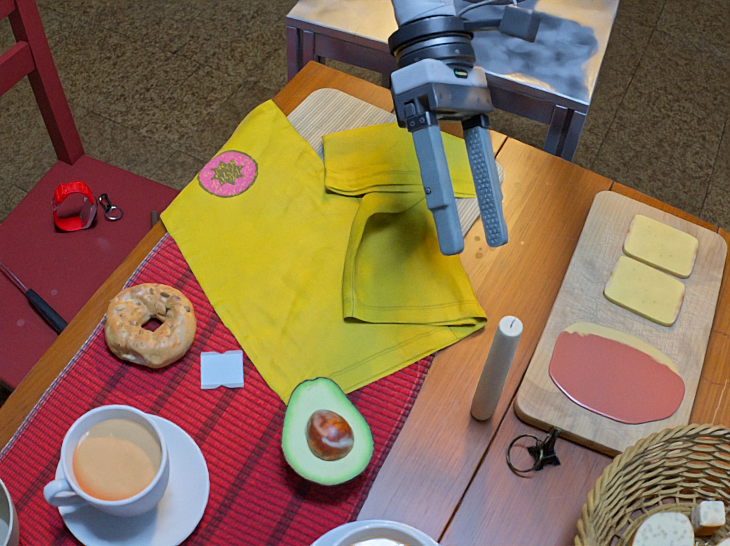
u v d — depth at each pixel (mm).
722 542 607
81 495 551
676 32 2405
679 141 2073
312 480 619
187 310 722
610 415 692
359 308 755
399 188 847
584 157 2004
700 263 812
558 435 649
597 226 834
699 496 657
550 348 737
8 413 670
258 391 706
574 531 641
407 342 744
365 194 847
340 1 1033
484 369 650
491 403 677
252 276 780
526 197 875
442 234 615
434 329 758
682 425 634
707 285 794
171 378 707
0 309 1080
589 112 2115
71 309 1092
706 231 841
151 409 686
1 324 1065
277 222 828
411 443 687
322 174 868
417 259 802
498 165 897
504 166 903
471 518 646
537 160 912
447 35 622
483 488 664
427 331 755
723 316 790
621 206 855
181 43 2196
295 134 905
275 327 746
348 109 939
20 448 646
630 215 848
